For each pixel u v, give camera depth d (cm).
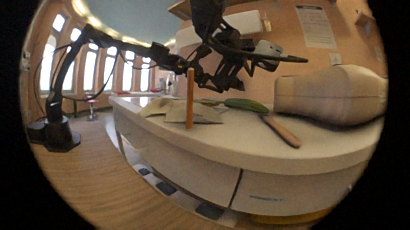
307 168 5.7
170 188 32.4
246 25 42.6
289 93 22.2
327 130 9.7
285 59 11.7
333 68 11.1
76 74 181.4
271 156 8.5
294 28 41.5
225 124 20.1
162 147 21.1
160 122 19.3
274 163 8.1
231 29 20.4
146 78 500.2
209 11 12.9
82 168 10.1
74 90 178.4
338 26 23.6
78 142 18.0
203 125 19.4
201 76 34.2
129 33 336.8
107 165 16.5
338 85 9.0
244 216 18.3
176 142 15.6
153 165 23.8
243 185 11.2
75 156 12.1
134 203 8.7
